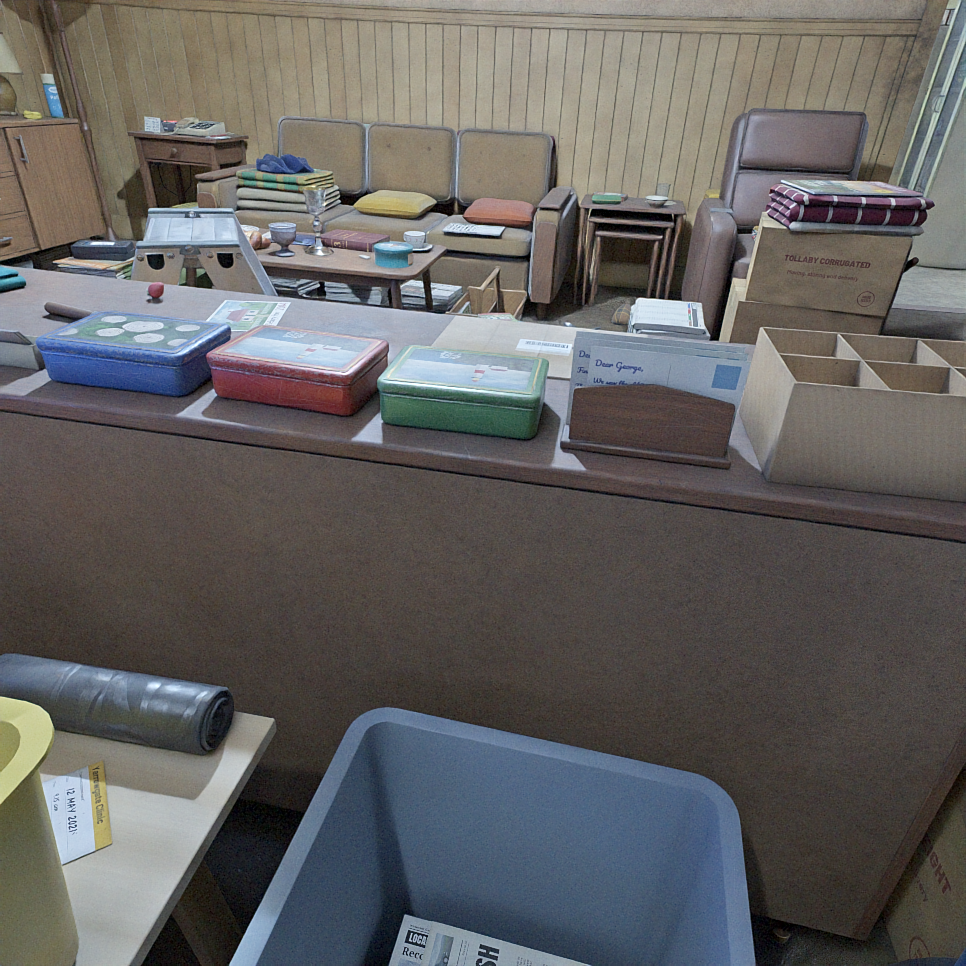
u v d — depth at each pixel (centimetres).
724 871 67.5
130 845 58.1
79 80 439.8
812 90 368.2
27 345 82.7
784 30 358.1
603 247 425.5
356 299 343.8
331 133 403.0
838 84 365.0
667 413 68.8
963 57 470.2
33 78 420.1
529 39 381.3
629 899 85.1
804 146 339.9
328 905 74.2
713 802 73.8
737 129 351.0
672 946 82.4
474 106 402.1
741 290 209.2
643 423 69.8
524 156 387.0
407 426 75.0
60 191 386.0
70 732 67.4
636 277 429.1
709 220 315.0
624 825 79.7
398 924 98.0
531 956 83.9
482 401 71.7
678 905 81.8
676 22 364.8
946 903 95.0
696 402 67.6
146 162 417.5
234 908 107.0
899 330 375.9
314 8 394.1
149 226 168.4
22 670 66.8
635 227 389.8
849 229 183.3
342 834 75.9
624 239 420.9
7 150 354.4
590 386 69.1
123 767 64.3
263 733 67.9
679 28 365.7
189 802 61.5
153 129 417.2
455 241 351.2
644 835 79.7
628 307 372.1
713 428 68.6
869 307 190.8
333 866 74.3
